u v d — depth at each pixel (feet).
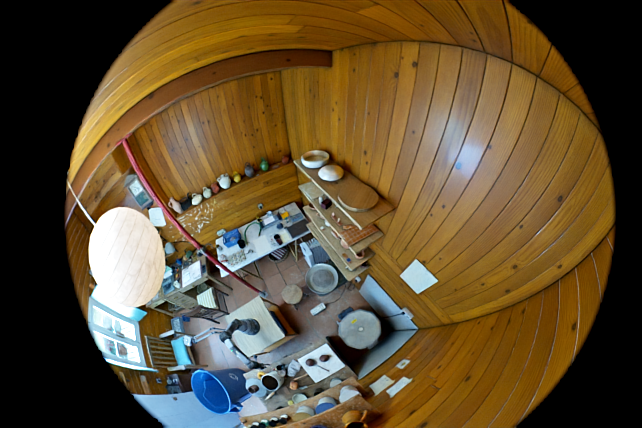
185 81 0.902
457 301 2.237
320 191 4.483
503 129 0.813
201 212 5.120
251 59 1.360
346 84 2.259
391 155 2.386
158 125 2.148
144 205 2.636
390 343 4.340
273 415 1.193
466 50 0.567
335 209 4.068
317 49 1.765
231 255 5.826
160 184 3.364
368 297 6.424
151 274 1.044
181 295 4.371
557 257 0.483
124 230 0.667
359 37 1.135
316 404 1.620
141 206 2.528
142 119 0.669
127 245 0.674
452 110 1.210
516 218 1.023
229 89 3.310
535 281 0.786
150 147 2.308
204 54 0.620
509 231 1.144
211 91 2.913
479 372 0.672
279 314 5.996
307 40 1.233
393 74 1.496
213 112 3.510
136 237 0.875
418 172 2.102
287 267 8.209
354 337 4.356
